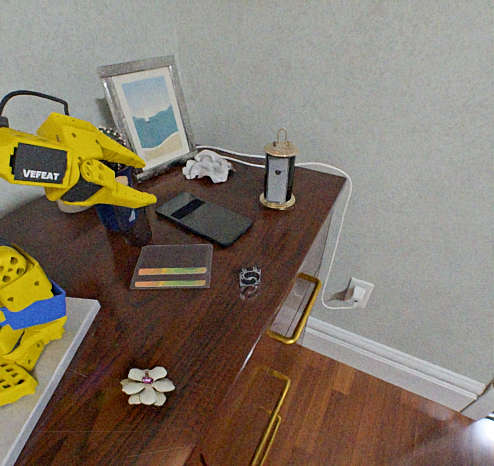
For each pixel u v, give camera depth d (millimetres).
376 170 693
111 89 472
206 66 735
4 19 414
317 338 1159
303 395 1082
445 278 770
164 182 561
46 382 258
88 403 258
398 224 745
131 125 517
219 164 602
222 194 528
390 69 563
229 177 575
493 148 557
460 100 539
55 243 426
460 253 711
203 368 285
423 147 616
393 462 914
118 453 229
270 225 459
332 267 933
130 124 515
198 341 308
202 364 288
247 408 446
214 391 268
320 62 613
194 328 320
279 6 585
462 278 746
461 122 558
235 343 306
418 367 994
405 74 556
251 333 315
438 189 651
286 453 939
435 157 616
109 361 289
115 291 358
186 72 770
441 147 600
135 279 368
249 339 310
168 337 311
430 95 557
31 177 191
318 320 1113
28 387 244
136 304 343
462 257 715
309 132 715
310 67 628
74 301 329
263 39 637
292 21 591
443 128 579
